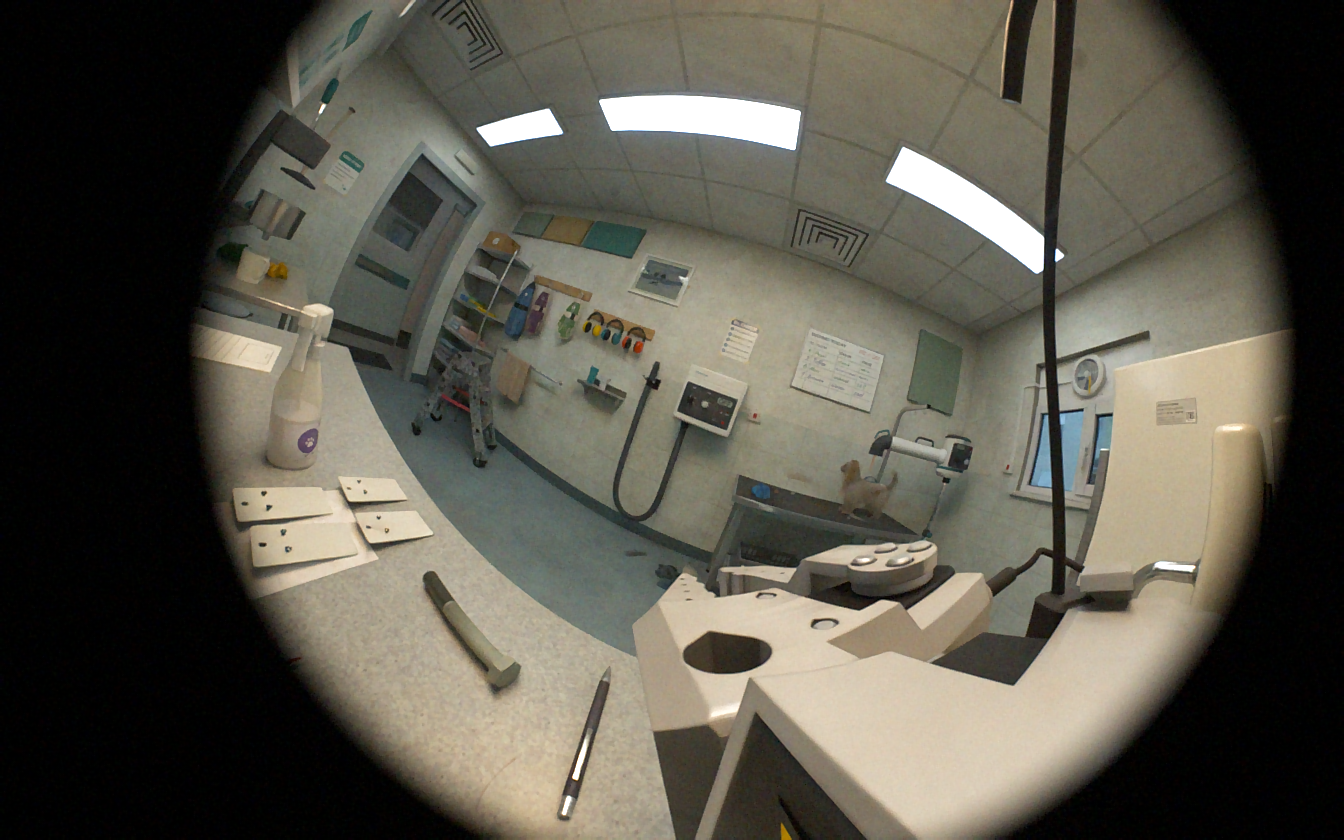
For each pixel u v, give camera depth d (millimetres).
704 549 1872
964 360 2130
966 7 269
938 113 726
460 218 2483
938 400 2033
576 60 835
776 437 2053
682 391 1889
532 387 2160
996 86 460
